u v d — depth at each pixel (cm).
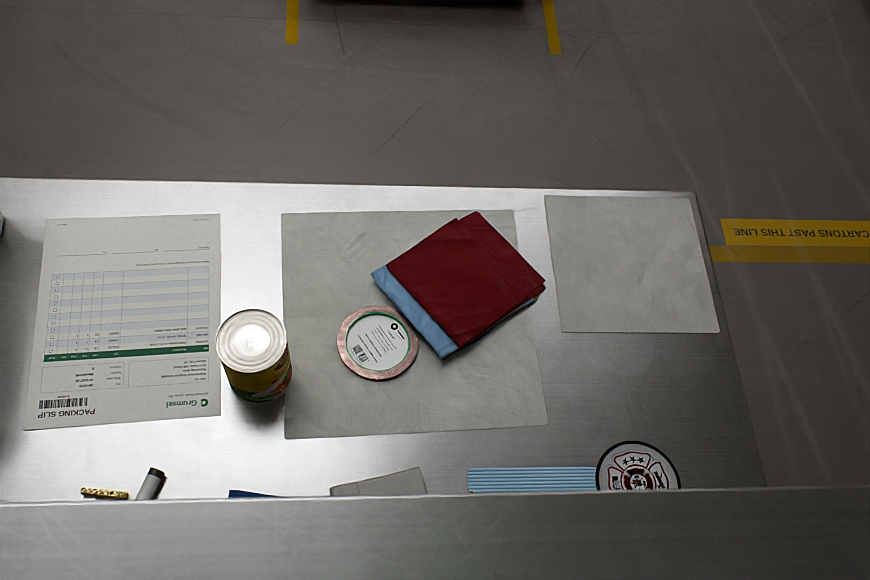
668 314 106.2
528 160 226.4
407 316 100.3
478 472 93.8
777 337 207.8
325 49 238.2
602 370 101.7
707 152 234.1
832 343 208.5
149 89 225.1
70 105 220.0
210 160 216.1
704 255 111.2
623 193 114.8
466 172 222.4
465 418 96.9
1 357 95.0
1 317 97.3
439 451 94.8
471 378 99.4
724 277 214.7
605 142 232.1
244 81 229.7
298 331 99.9
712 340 105.2
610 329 104.4
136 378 95.3
